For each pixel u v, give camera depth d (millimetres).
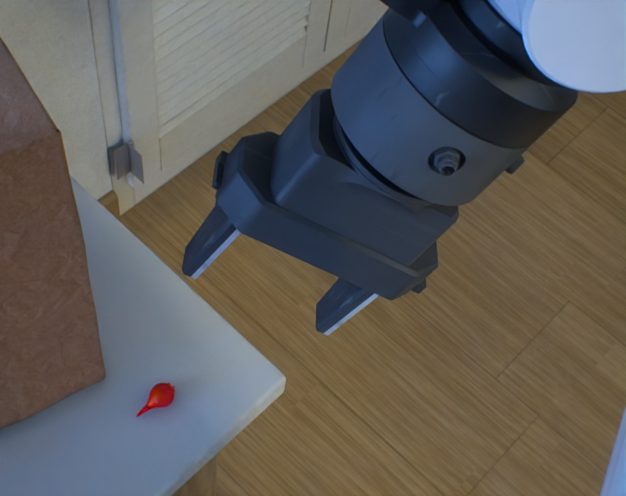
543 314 1543
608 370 1500
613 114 1780
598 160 1720
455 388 1462
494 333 1517
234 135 1679
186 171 1630
